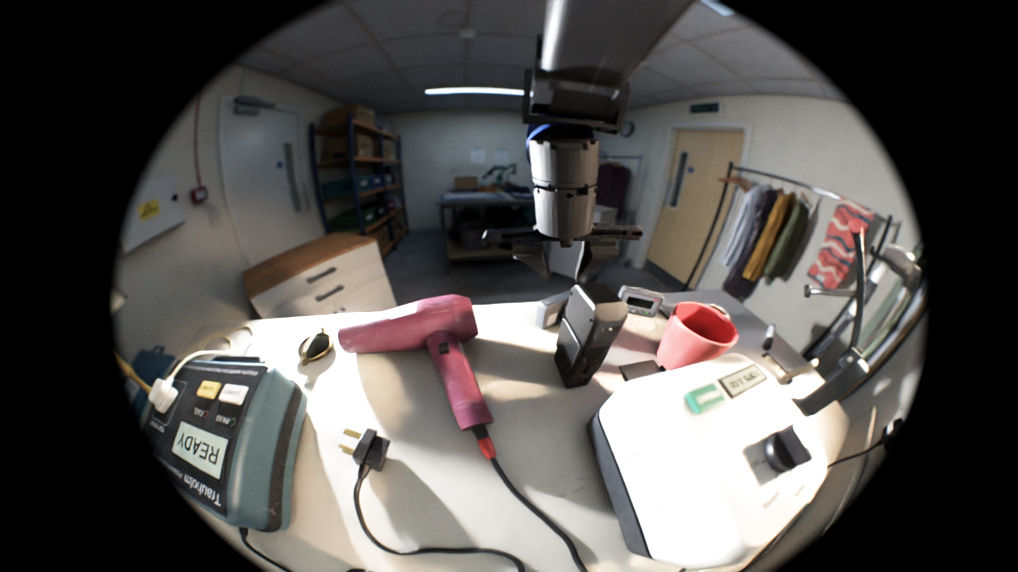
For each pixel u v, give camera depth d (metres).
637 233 0.231
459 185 2.940
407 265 2.490
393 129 2.391
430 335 0.266
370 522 0.099
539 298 2.002
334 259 0.930
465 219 3.012
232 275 0.709
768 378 0.118
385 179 2.319
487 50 0.800
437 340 0.258
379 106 1.745
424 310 0.272
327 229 1.758
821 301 0.679
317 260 0.857
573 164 0.147
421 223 3.630
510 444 0.202
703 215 1.647
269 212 0.963
